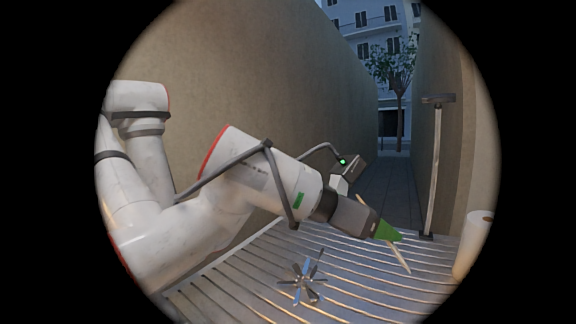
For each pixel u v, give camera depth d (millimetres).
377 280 534
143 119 369
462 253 452
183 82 803
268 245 750
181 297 472
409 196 3023
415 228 2040
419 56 3006
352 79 3444
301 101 1778
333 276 567
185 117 829
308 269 602
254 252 705
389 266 580
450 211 1033
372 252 664
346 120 3178
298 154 1780
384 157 6987
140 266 133
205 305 454
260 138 1298
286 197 189
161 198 401
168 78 740
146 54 639
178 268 168
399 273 542
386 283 519
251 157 193
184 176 842
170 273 160
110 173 181
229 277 573
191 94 845
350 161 263
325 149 2389
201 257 201
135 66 609
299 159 242
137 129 361
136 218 162
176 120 793
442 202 1269
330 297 482
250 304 467
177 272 169
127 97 334
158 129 404
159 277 147
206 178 173
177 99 787
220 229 222
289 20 1519
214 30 910
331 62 2440
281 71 1469
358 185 3795
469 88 823
